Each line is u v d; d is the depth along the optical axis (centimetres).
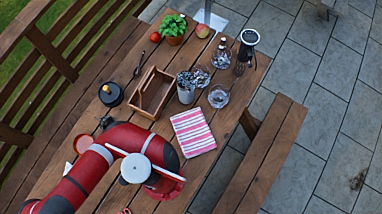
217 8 247.6
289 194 188.2
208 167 124.0
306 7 248.6
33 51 143.0
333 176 191.5
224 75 140.2
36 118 176.1
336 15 245.8
